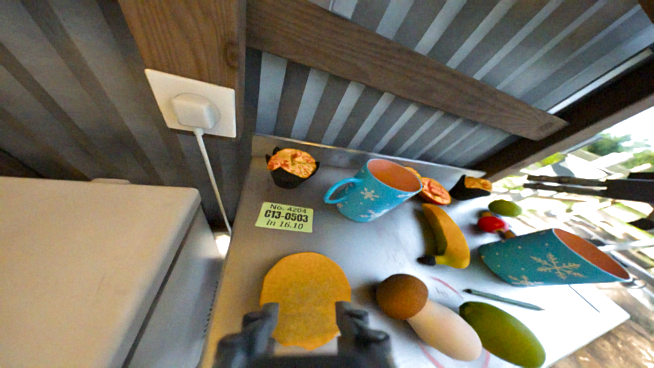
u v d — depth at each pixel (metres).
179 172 0.466
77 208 0.237
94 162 0.400
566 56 0.317
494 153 0.566
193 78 0.191
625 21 0.290
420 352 0.184
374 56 0.244
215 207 0.652
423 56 0.253
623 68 0.304
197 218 0.339
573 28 0.288
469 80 0.293
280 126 0.378
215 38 0.165
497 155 0.554
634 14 0.283
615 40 0.307
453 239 0.297
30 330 0.153
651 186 0.284
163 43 0.164
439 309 0.179
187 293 0.347
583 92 0.339
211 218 0.710
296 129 0.382
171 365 0.317
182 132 0.247
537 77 0.347
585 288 0.349
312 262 0.212
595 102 0.400
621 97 0.371
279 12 0.194
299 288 0.187
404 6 0.237
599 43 0.314
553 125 0.421
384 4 0.227
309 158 0.275
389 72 0.265
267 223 0.250
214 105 0.211
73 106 0.287
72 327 0.160
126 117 0.311
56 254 0.195
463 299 0.248
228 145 0.401
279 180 0.281
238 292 0.178
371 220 0.306
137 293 0.192
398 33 0.264
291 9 0.194
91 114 0.306
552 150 0.472
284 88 0.312
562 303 0.299
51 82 0.255
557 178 0.385
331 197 0.337
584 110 0.413
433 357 0.184
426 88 0.296
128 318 0.178
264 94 0.308
